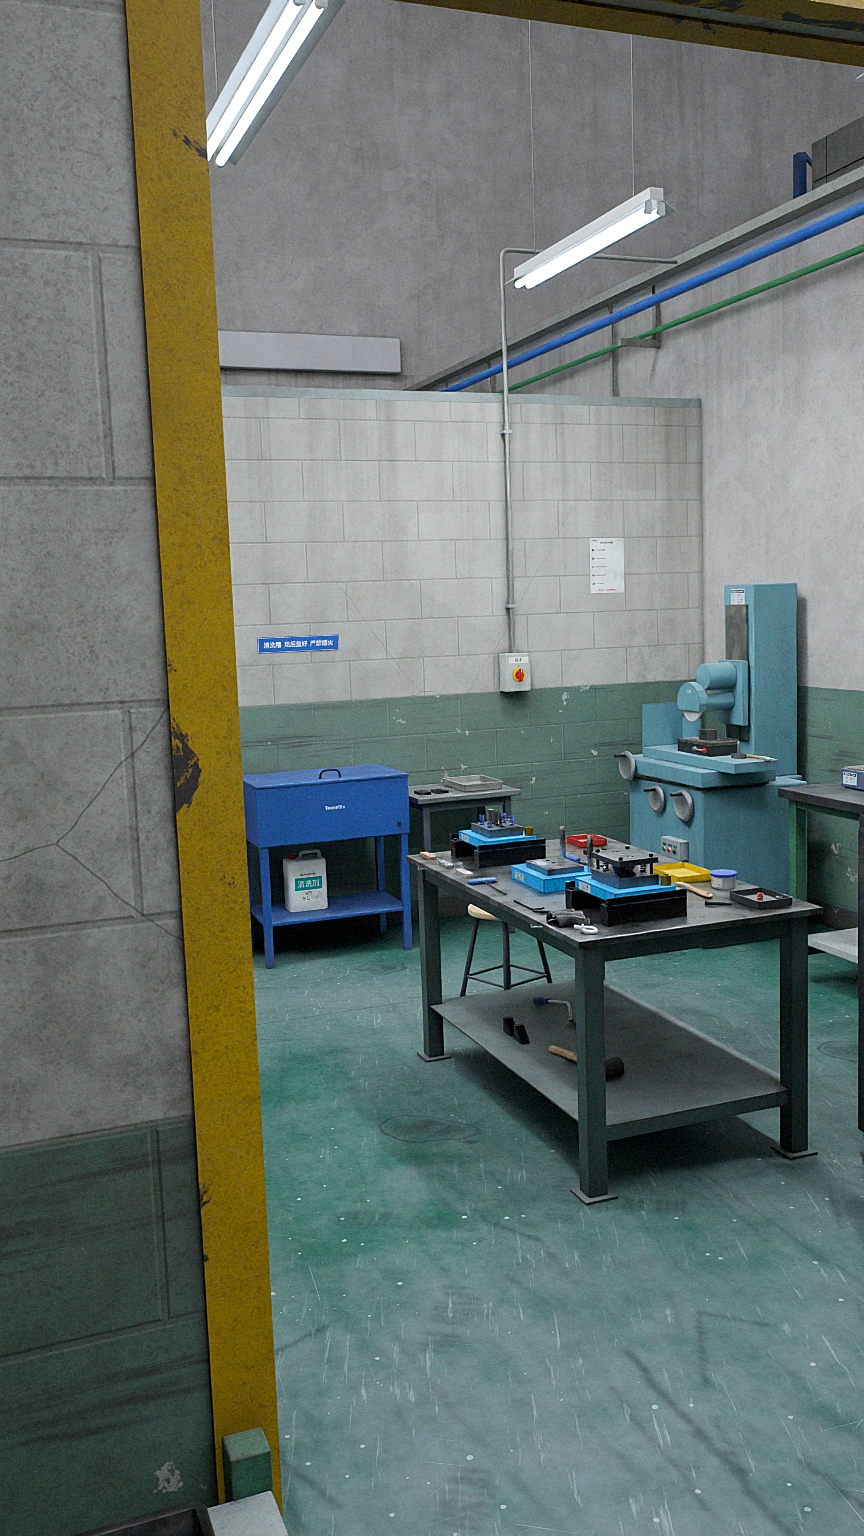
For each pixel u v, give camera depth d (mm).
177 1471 1293
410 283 11710
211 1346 1288
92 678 1183
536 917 3830
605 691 7237
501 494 6886
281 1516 1210
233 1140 1274
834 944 5509
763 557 6841
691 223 12678
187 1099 1256
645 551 7237
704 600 7394
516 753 7076
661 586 7297
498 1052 4317
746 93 12749
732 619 6543
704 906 3895
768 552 6797
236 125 4024
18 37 1105
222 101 3784
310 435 6478
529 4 1361
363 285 11555
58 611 1166
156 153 1152
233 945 1253
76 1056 1213
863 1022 3693
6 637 1152
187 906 1233
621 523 7164
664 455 7217
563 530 7040
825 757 6491
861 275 5973
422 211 11681
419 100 11566
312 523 6529
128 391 1168
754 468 6854
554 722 7141
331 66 11252
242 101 3717
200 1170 1265
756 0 1371
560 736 7164
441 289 11822
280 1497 1332
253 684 6504
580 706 7189
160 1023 1239
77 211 1137
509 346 9175
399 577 6726
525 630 7019
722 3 1375
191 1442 1295
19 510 1145
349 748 6724
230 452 6342
